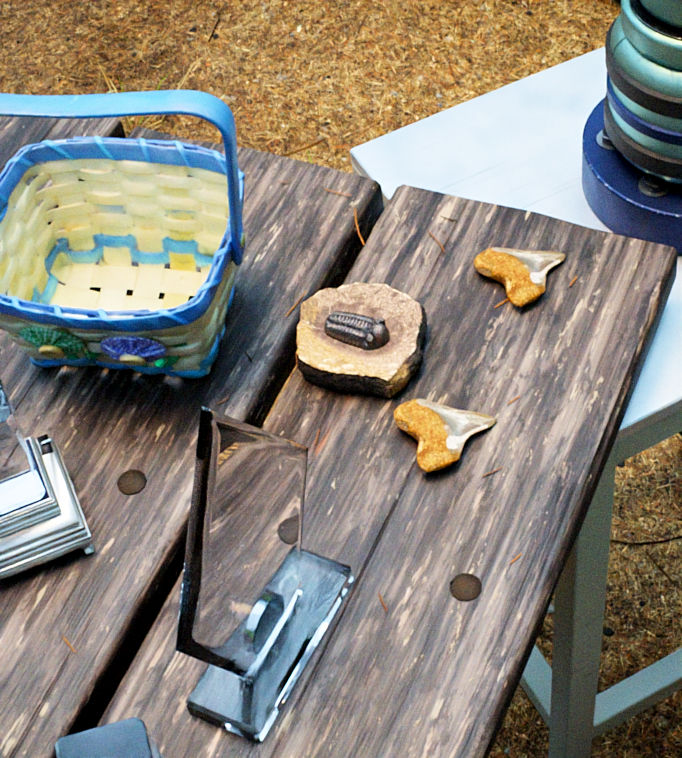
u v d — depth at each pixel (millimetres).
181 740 907
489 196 1252
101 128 1273
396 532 986
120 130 1282
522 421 1031
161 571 994
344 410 1053
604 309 1085
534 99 1323
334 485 1015
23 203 1085
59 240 1136
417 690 912
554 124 1300
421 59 2465
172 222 1113
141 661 944
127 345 1014
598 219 1223
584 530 1169
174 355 1040
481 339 1080
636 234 1190
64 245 1142
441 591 954
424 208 1168
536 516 981
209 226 1109
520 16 2513
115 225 1125
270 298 1127
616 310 1083
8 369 1112
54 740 915
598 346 1064
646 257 1113
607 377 1046
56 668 947
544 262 1108
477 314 1095
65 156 1081
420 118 2372
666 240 1178
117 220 1122
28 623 970
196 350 1039
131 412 1073
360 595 959
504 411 1038
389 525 990
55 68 2562
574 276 1109
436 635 934
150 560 992
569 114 1306
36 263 1115
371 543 983
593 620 1291
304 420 1052
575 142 1283
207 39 2562
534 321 1085
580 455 1007
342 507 1003
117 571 989
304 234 1165
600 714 1477
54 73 2553
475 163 1279
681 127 1112
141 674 938
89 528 1014
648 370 1120
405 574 965
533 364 1061
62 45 2602
